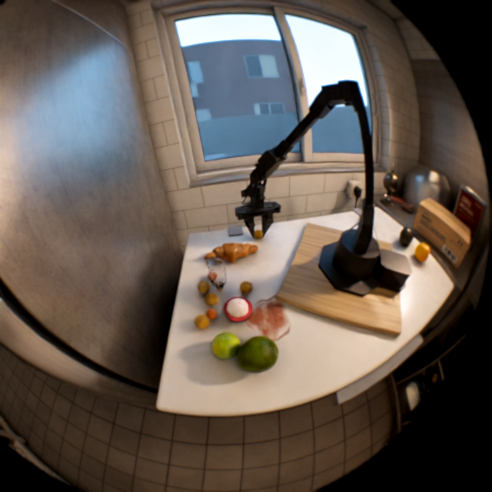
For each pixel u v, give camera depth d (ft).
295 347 0.775
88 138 0.856
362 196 2.147
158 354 1.323
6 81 0.196
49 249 0.560
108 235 1.030
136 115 1.556
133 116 1.486
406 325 0.402
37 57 0.289
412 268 0.710
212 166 2.596
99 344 0.699
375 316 0.624
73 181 0.748
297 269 1.274
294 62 1.496
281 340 0.852
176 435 1.369
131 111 1.439
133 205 1.420
